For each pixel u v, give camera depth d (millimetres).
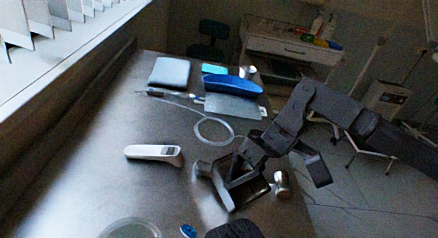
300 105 350
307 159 352
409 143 307
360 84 2743
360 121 328
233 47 2458
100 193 486
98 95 745
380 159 2364
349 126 333
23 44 531
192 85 937
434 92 2828
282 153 371
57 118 552
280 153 372
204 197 531
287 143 369
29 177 462
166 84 871
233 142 706
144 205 485
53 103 582
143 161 578
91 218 441
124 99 769
